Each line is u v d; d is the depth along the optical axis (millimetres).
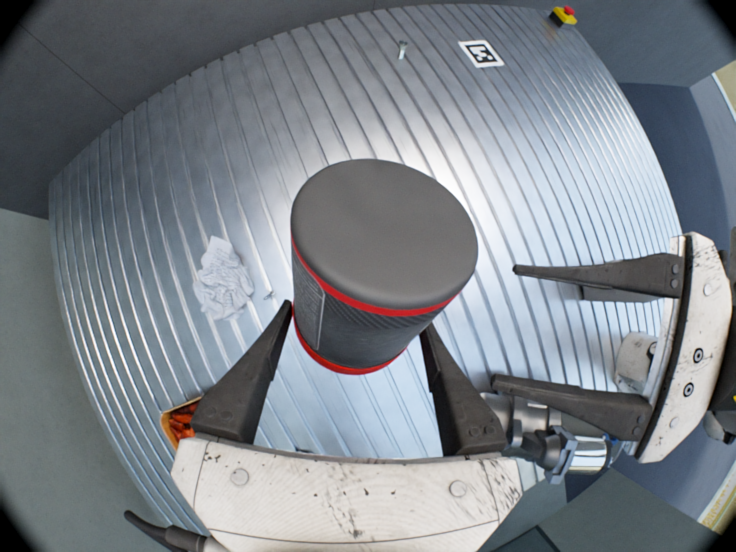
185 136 488
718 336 63
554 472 288
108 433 441
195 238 483
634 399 92
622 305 542
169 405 463
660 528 655
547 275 112
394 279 87
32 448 328
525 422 381
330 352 135
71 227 456
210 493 58
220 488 61
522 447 355
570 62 572
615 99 581
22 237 537
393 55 527
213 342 477
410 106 522
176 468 63
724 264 67
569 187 542
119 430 445
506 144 534
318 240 89
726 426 55
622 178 564
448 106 528
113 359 462
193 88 494
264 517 56
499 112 537
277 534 52
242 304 475
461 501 66
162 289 482
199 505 54
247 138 497
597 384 529
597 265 101
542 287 528
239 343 481
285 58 510
